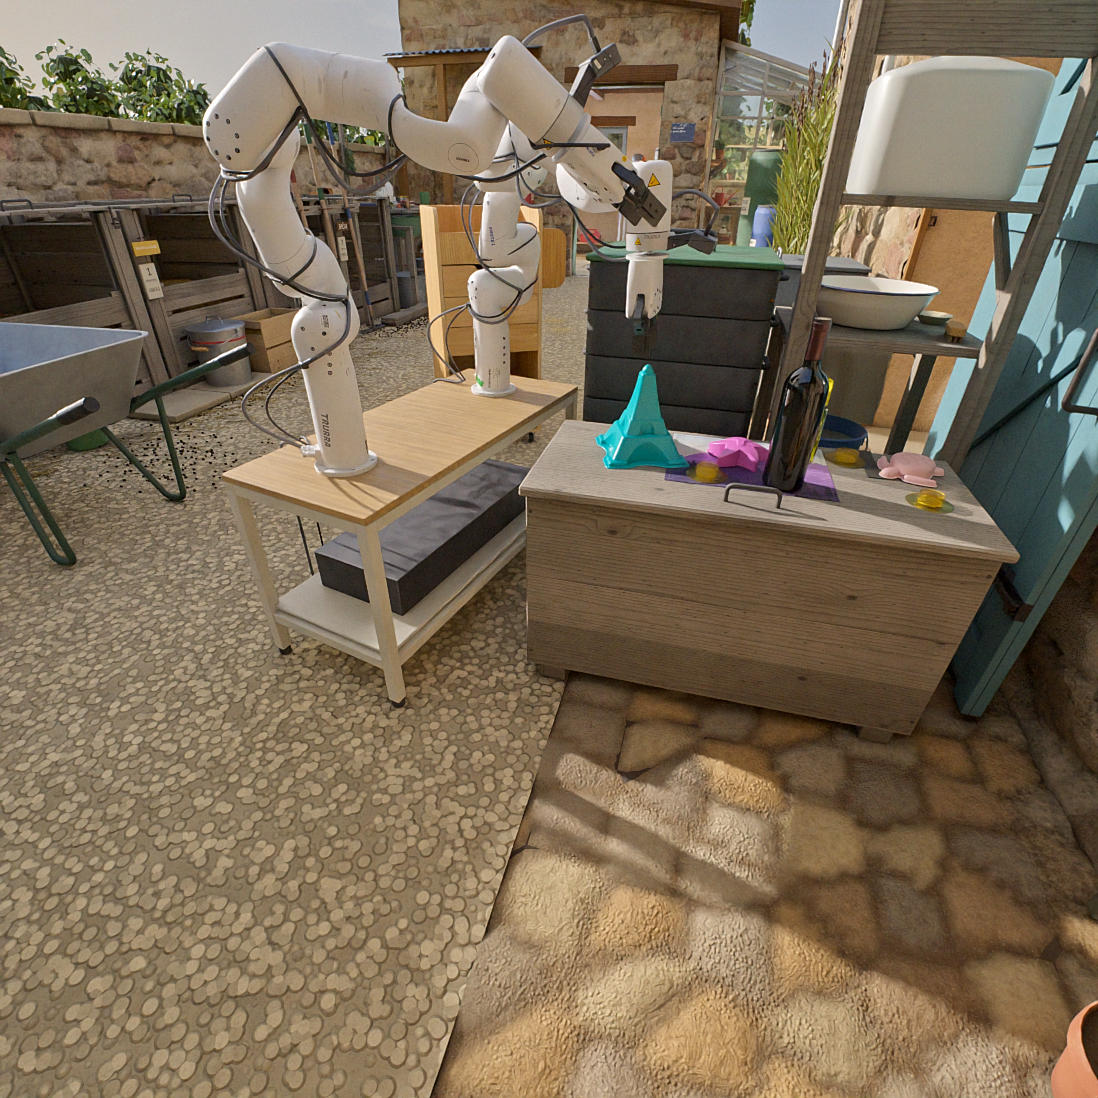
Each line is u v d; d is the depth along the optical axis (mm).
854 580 1002
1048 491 1084
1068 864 958
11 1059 720
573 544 1118
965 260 2350
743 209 5157
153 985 802
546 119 742
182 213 3709
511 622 1508
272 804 1050
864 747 1176
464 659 1389
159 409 1873
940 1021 775
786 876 958
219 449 2461
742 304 1238
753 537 1010
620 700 1288
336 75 766
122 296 2693
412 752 1157
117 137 3332
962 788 1090
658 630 1174
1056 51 912
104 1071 716
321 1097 702
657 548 1074
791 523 957
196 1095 700
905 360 2606
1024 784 1105
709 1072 731
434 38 6349
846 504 1014
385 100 759
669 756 1165
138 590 1605
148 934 859
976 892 923
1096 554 1117
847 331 1314
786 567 1024
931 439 1787
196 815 1028
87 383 1649
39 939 846
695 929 882
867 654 1073
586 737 1197
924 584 971
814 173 3067
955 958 848
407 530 1407
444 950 853
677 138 6253
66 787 1071
